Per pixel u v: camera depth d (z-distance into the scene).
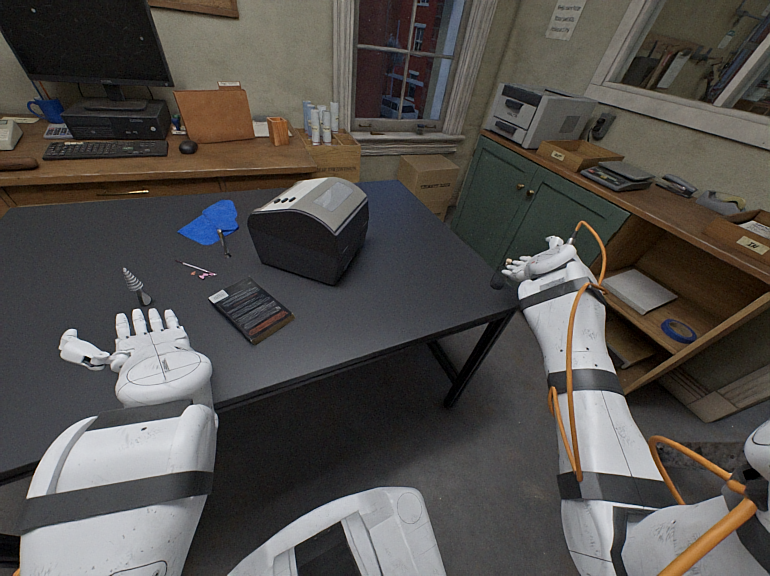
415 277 0.850
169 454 0.213
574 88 1.698
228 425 1.160
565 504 0.321
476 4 1.828
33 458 0.432
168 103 1.555
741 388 1.292
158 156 1.187
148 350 0.318
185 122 1.262
